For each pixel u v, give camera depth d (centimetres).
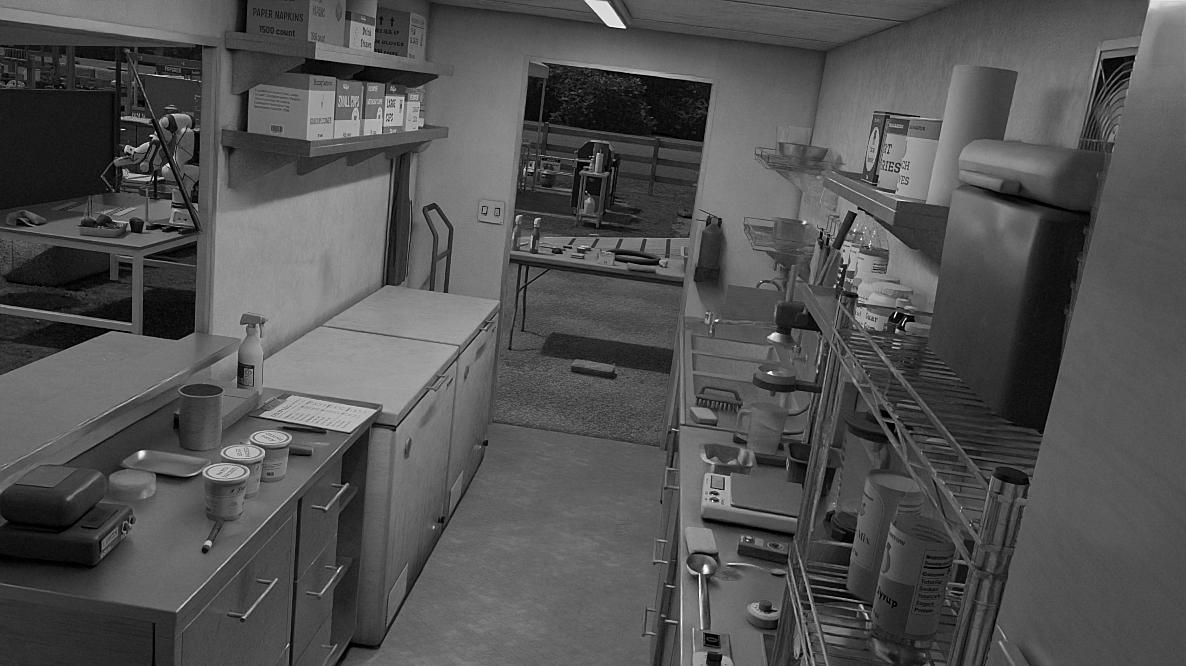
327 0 305.6
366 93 356.9
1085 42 176.1
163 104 1270.8
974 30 246.0
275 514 225.6
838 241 282.8
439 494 400.2
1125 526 49.4
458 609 364.4
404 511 340.4
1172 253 48.6
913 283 270.1
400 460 323.8
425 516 378.0
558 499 473.4
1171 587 44.6
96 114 730.7
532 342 758.0
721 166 519.6
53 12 211.8
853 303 130.7
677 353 544.7
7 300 686.0
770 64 505.7
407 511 345.1
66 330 641.0
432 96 524.5
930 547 111.3
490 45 515.8
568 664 338.3
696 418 329.5
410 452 336.8
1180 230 48.1
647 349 781.2
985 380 102.1
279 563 235.8
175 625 182.0
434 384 363.8
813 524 138.6
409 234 537.0
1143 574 47.1
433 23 515.8
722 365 426.2
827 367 133.7
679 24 447.8
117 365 282.7
